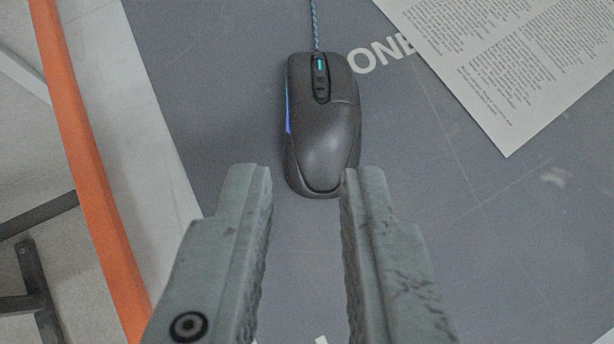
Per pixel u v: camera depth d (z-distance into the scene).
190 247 0.070
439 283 0.189
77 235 0.968
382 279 0.065
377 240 0.073
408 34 0.224
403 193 0.200
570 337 0.183
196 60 0.218
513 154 0.208
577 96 0.218
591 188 0.204
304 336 0.181
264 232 0.091
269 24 0.225
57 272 0.941
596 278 0.191
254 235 0.076
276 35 0.223
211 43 0.221
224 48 0.220
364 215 0.081
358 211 0.083
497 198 0.201
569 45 0.227
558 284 0.190
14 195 0.775
